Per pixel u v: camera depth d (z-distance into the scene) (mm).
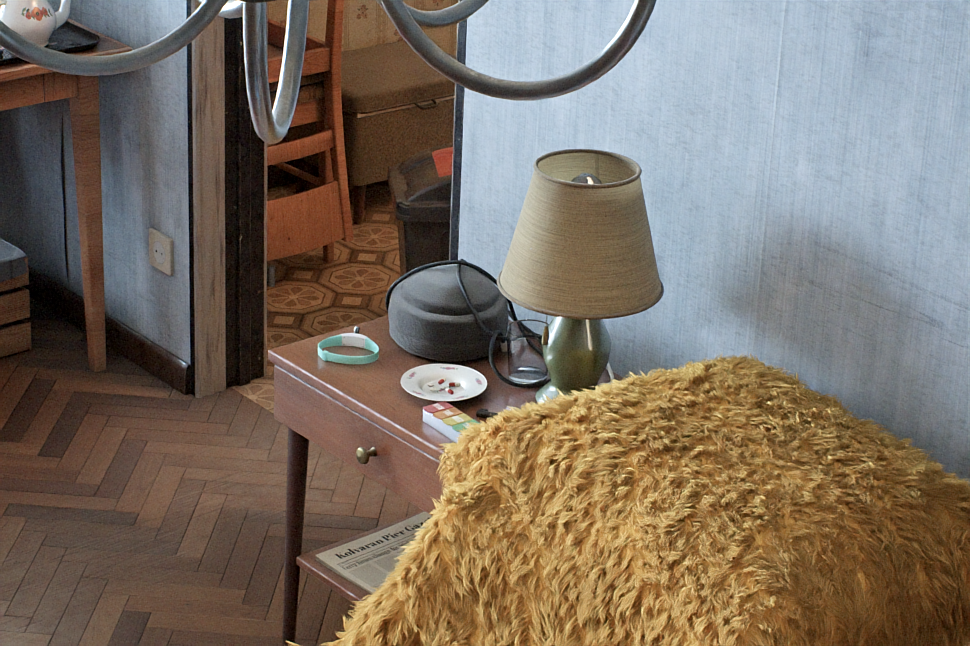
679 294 3770
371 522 4561
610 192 3519
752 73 3530
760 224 3590
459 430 3574
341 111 5585
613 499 3088
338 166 5611
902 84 3306
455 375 3783
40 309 5455
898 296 3403
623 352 3911
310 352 3880
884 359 3453
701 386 3334
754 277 3627
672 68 3663
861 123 3383
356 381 3782
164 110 4880
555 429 3240
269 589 4309
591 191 3512
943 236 3311
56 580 4311
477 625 3165
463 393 3718
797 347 3589
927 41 3253
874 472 3075
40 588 4282
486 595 3148
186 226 4918
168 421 4937
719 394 3275
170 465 4752
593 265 3531
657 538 3009
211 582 4325
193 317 4980
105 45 4867
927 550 2976
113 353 5245
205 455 4799
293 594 4051
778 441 3160
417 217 4939
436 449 3572
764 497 3010
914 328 3393
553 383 3711
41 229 5428
